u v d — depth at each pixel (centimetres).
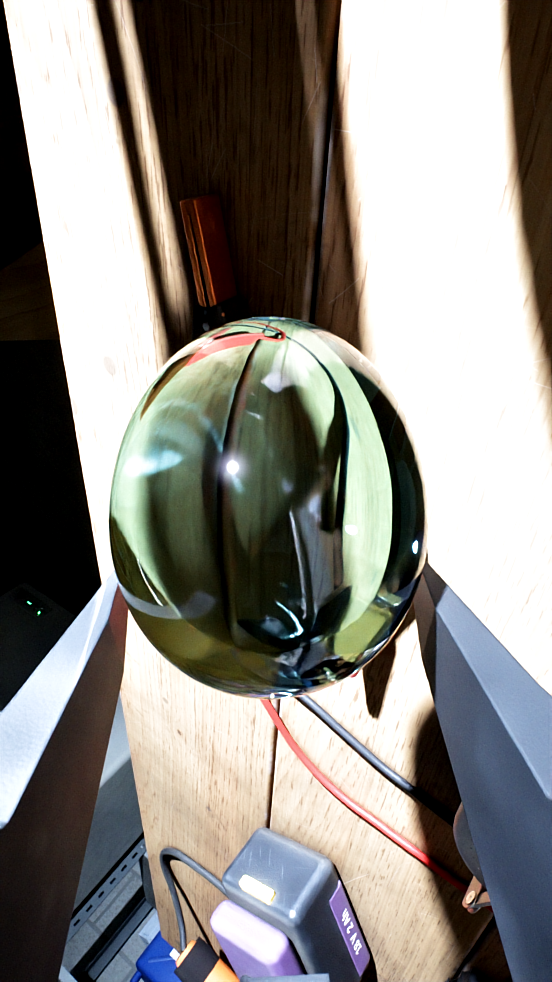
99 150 25.8
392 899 41.9
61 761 10.6
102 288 29.7
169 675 45.4
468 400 21.6
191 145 23.1
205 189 23.7
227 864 57.0
